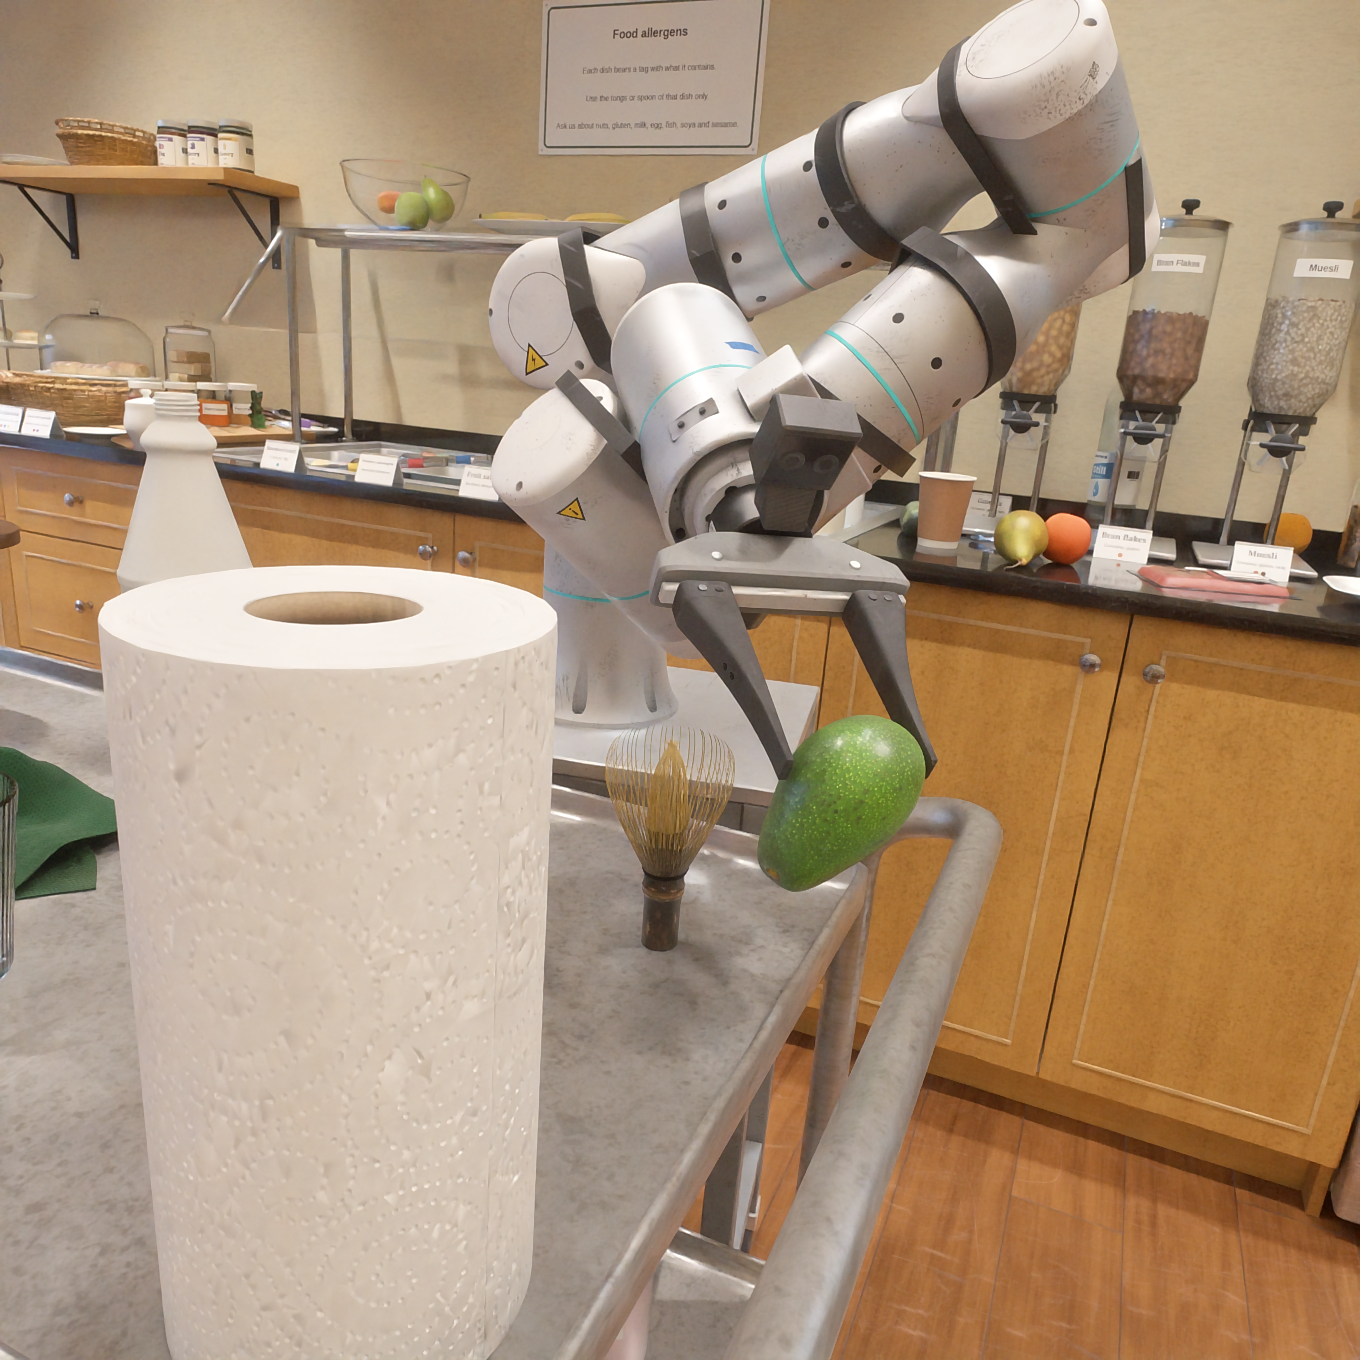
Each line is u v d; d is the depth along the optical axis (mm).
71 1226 357
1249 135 1788
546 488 636
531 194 2336
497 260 2409
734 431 548
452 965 267
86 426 2288
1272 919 1448
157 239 2791
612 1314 331
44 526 2254
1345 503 1863
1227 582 1448
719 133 2136
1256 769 1410
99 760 737
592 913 587
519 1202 321
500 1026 288
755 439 515
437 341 2524
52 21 2753
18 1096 414
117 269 2872
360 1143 268
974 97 646
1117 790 1489
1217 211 1833
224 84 2587
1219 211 1832
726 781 517
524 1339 329
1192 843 1466
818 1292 271
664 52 2140
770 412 498
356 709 233
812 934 583
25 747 749
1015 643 1496
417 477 2157
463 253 2254
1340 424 1838
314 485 1891
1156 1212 1529
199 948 250
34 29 2783
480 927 271
